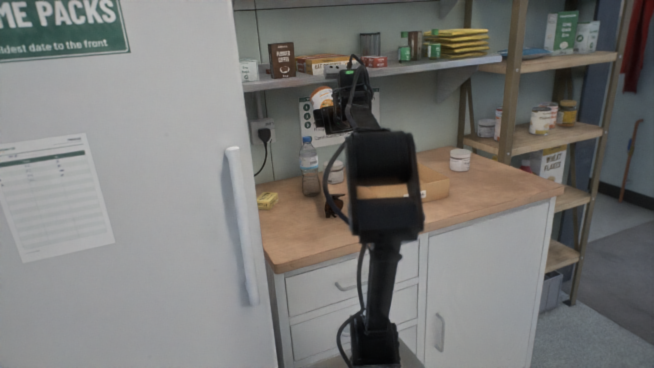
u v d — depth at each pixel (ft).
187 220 2.731
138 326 2.827
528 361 5.565
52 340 2.628
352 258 3.857
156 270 2.754
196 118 2.553
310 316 3.860
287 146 5.226
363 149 1.659
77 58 2.217
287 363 3.927
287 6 4.698
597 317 6.949
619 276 7.947
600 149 6.219
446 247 4.281
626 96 10.371
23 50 2.115
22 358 2.590
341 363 3.035
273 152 5.178
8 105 2.162
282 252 3.636
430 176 4.773
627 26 5.629
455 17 5.602
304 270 3.672
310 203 4.573
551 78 6.645
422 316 4.464
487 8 5.758
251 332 3.208
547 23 5.769
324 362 3.053
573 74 6.629
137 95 2.385
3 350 2.531
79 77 2.247
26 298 2.490
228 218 2.840
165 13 2.313
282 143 5.187
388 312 2.142
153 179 2.565
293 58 4.179
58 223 2.430
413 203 1.637
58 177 2.356
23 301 2.489
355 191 1.623
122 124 2.401
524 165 6.310
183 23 2.363
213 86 2.534
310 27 4.875
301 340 3.907
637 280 7.802
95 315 2.687
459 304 4.642
